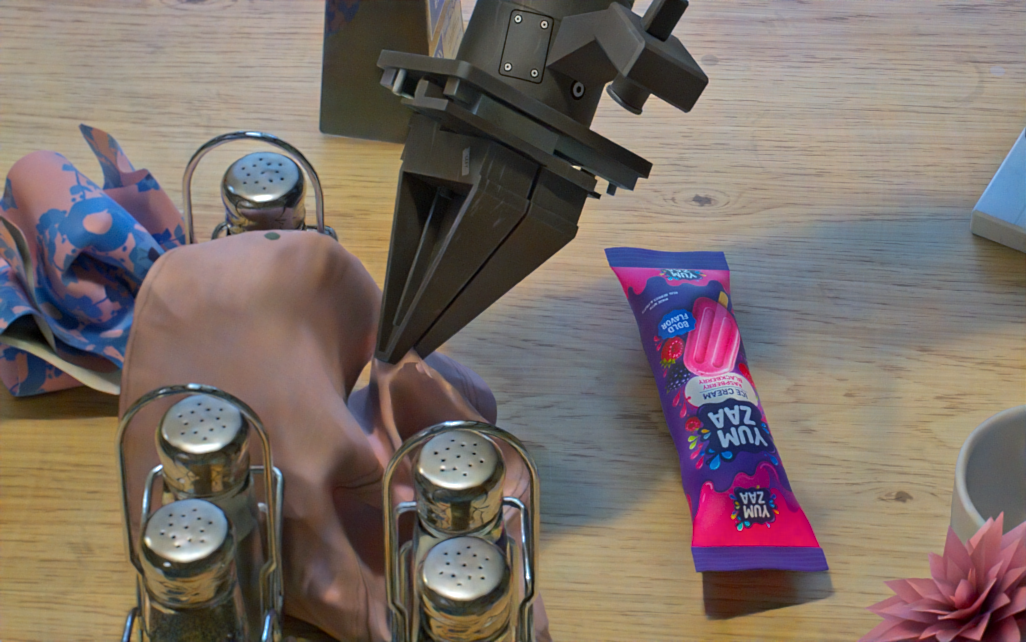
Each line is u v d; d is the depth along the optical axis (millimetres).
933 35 1524
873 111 1473
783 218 1407
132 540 1093
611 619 1209
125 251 1283
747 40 1511
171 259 1168
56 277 1279
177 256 1169
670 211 1406
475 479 1081
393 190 1405
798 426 1301
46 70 1459
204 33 1489
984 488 1176
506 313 1345
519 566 1194
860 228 1405
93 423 1276
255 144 1425
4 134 1420
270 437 1150
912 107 1477
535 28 1168
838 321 1354
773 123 1461
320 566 1157
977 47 1518
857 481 1277
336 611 1162
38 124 1427
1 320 1256
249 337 1150
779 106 1472
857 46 1513
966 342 1348
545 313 1346
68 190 1284
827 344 1342
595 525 1248
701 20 1522
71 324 1300
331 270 1184
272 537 1094
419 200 1202
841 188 1426
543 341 1332
